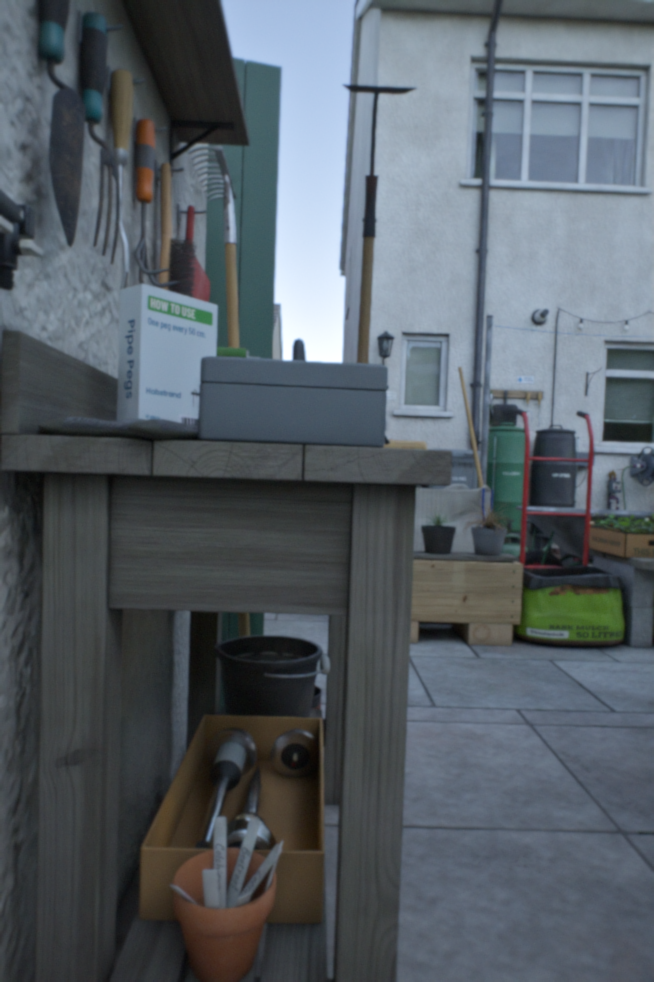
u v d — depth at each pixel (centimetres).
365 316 145.2
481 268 593.5
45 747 66.1
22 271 68.0
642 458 595.2
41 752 66.1
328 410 64.4
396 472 62.8
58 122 67.1
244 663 125.3
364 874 67.2
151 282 109.6
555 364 605.4
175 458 62.3
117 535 66.5
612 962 101.5
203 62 110.0
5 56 62.9
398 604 66.3
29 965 75.7
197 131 132.4
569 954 102.9
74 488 65.2
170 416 83.4
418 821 141.3
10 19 63.6
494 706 215.8
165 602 66.8
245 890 73.5
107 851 69.3
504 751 179.9
